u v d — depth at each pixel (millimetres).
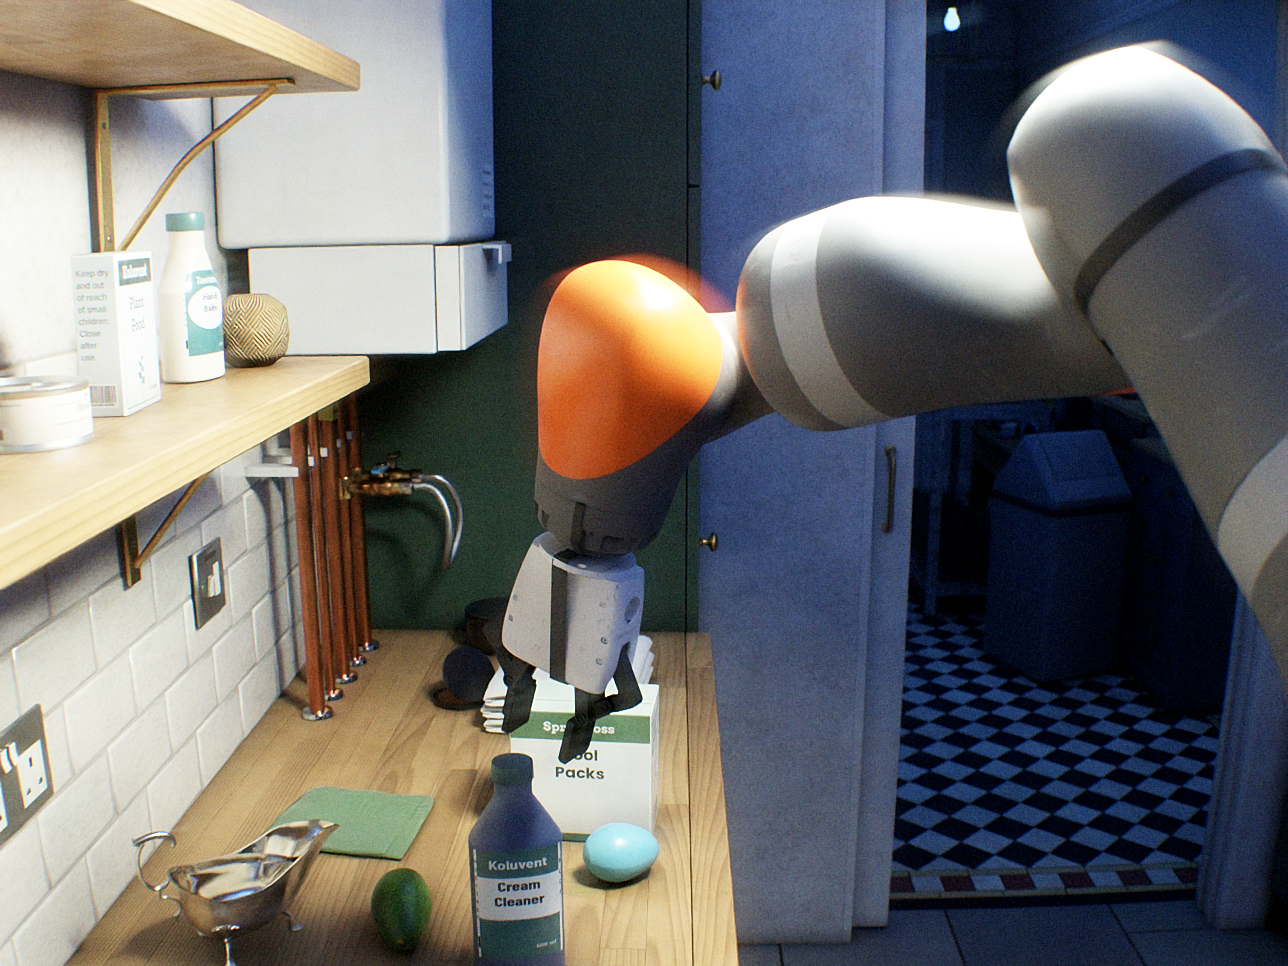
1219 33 4158
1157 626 4129
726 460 2503
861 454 2493
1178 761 3616
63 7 695
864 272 701
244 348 1190
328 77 1130
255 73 1067
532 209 1890
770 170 2379
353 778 1482
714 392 881
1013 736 3843
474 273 1569
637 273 852
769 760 2639
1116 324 556
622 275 849
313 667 1653
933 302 696
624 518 897
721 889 1232
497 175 1880
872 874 2748
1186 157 529
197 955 1099
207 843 1312
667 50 1833
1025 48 6649
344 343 1509
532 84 1849
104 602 1180
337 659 1798
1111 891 2902
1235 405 509
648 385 845
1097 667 4326
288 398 1026
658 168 1871
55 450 770
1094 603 4261
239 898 1069
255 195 1473
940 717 4007
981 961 2637
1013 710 4050
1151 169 534
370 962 1099
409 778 1485
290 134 1456
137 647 1257
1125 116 548
